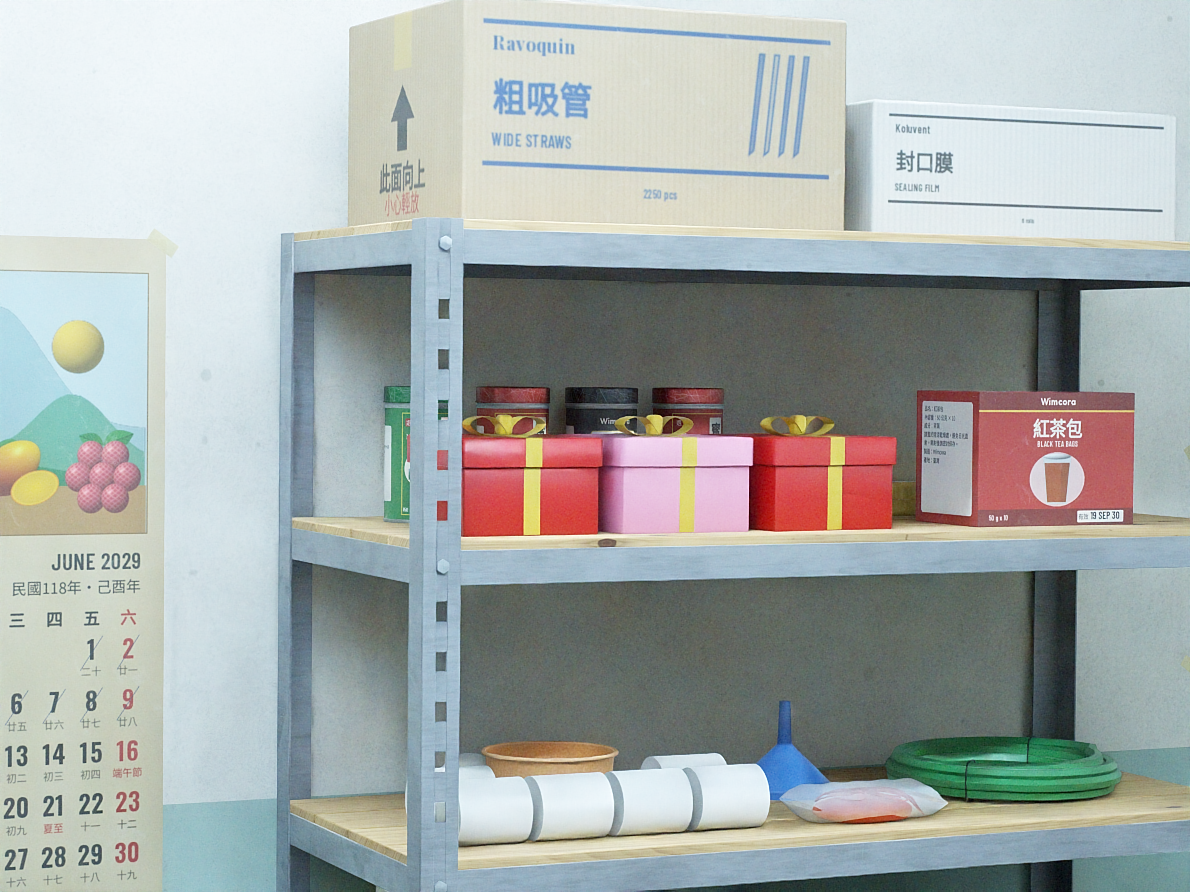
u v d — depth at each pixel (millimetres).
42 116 3164
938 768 3334
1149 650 3793
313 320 3287
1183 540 3255
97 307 3195
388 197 3126
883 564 3094
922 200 3211
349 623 3329
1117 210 3313
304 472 3287
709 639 3523
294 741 3291
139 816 3230
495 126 2957
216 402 3255
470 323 3381
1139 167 3324
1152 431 3785
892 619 3629
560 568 2936
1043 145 3271
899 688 3636
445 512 2991
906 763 3375
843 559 3073
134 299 3212
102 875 3215
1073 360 3686
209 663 3260
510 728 3416
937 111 3215
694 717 3517
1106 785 3347
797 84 3108
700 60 3056
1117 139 3311
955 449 3252
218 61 3245
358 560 3049
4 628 3161
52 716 3186
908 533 3110
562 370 3431
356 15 3312
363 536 3041
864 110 3201
